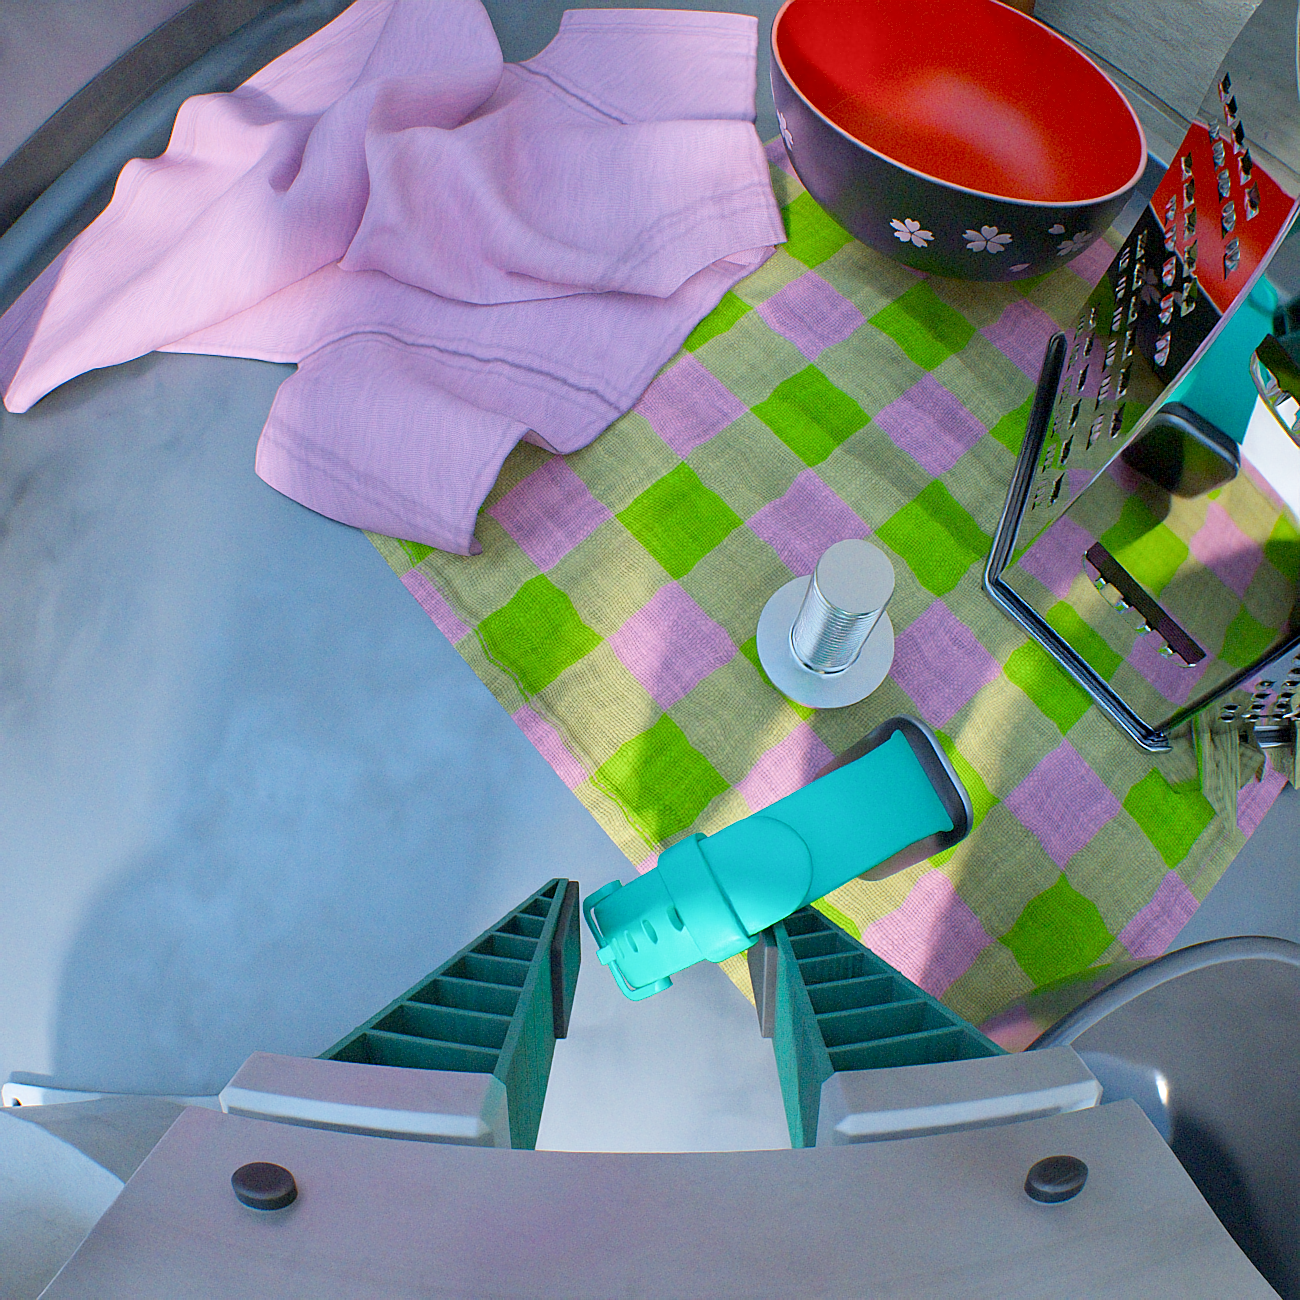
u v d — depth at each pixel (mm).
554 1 315
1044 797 218
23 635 247
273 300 268
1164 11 286
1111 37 339
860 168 206
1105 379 185
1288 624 149
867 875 203
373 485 235
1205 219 135
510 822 225
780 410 252
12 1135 133
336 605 243
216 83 318
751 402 253
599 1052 208
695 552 241
